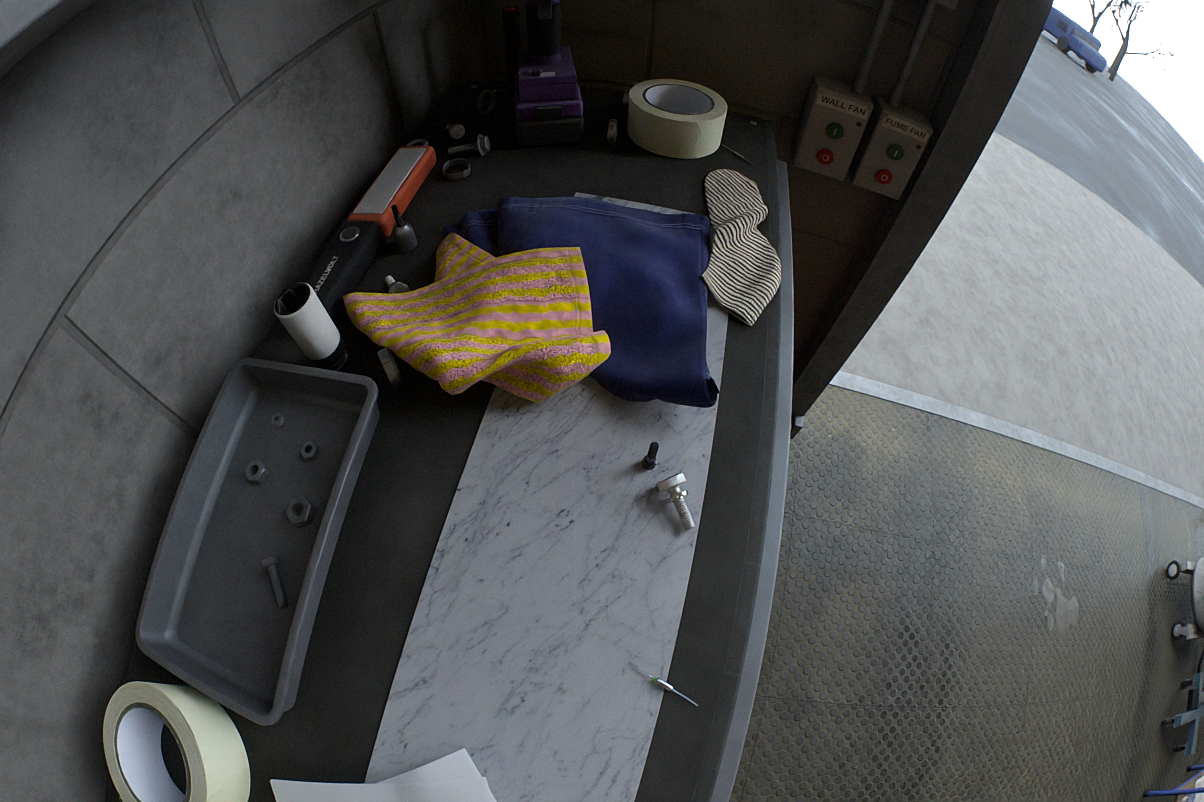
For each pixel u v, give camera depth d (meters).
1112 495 1.231
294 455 0.336
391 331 0.354
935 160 0.557
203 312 0.334
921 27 0.412
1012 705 0.944
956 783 0.863
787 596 1.175
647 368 0.348
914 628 1.105
